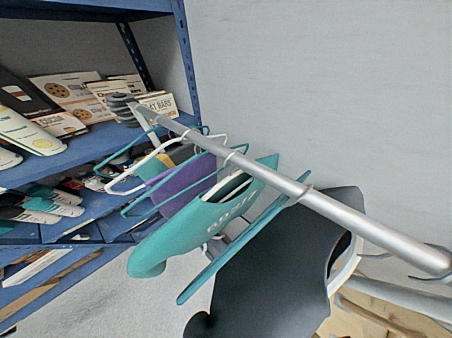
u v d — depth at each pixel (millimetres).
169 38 446
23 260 761
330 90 266
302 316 137
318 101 292
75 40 504
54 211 560
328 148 346
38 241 566
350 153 320
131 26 532
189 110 675
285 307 152
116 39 566
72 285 1001
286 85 312
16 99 428
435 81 186
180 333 917
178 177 472
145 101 507
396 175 289
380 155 284
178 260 1221
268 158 343
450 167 231
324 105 290
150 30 479
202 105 576
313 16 218
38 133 392
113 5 275
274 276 202
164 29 435
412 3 162
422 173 260
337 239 189
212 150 200
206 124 659
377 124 255
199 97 553
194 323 254
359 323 513
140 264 220
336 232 199
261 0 245
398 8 169
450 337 499
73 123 498
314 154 384
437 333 506
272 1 237
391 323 389
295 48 258
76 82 487
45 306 1017
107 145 481
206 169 569
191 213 225
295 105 328
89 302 1030
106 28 530
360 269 630
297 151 415
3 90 402
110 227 960
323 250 186
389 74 208
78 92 508
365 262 568
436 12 157
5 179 366
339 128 300
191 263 1204
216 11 304
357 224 115
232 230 1409
